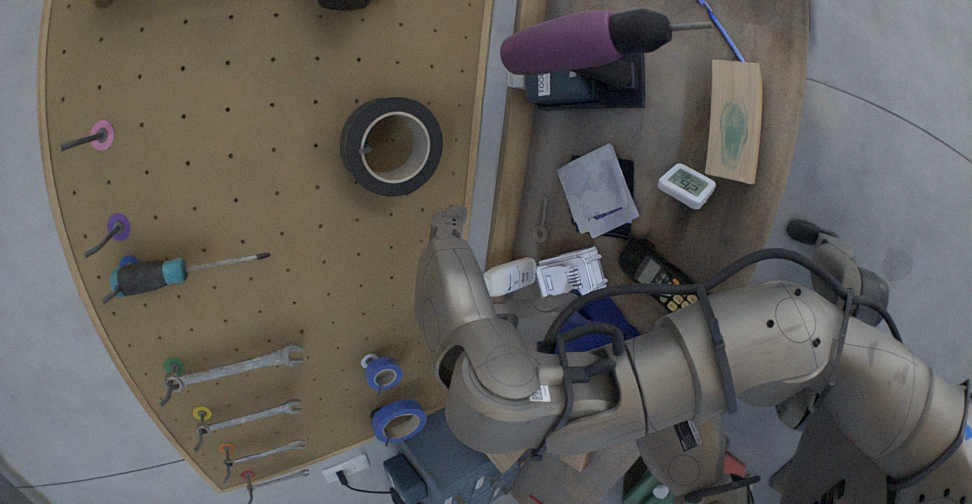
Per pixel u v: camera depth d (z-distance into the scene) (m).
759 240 0.294
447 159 0.467
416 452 0.622
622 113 0.409
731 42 0.248
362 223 0.426
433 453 0.625
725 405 0.125
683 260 0.386
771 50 0.215
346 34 0.300
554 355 0.179
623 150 0.425
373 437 0.630
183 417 0.334
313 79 0.304
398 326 0.545
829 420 0.169
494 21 0.427
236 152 0.285
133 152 0.203
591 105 0.420
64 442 0.182
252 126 0.285
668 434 0.230
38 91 0.085
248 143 0.290
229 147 0.277
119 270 0.207
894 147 0.341
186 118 0.232
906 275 0.362
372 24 0.312
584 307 0.533
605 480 0.559
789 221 0.733
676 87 0.334
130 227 0.226
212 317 0.332
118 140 0.185
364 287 0.470
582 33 0.232
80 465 0.204
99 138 0.163
